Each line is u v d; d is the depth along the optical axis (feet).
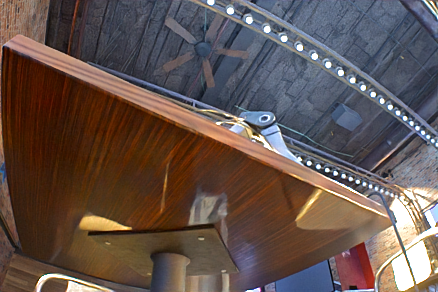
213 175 1.159
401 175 23.359
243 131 2.709
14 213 1.511
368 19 14.806
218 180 1.185
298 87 19.154
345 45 16.325
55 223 1.562
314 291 23.402
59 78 0.791
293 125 21.861
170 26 12.337
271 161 1.132
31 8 12.007
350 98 19.549
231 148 1.042
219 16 12.034
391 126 21.832
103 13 14.870
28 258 20.880
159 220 1.458
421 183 20.826
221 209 1.365
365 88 12.242
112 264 2.089
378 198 25.253
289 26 10.665
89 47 16.524
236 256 1.863
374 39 15.974
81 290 3.506
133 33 16.027
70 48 14.904
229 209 1.366
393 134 18.249
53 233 1.690
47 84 0.805
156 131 0.972
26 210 1.462
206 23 15.720
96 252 1.896
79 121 0.930
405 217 21.328
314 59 12.429
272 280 2.391
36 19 13.231
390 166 25.047
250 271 2.143
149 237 1.587
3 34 10.339
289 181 1.197
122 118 0.925
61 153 1.058
